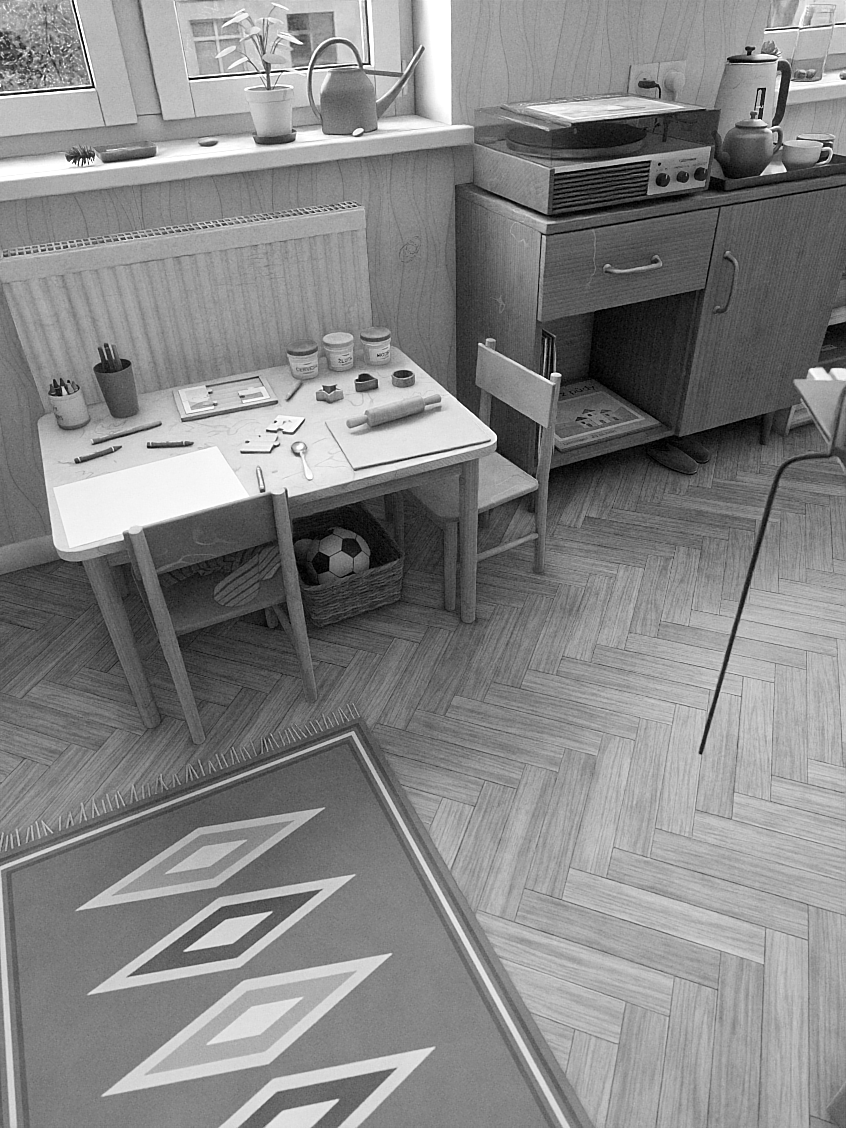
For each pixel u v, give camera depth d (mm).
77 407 1571
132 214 1679
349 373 1760
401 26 1875
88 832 1369
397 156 1839
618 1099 1029
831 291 2049
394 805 1392
